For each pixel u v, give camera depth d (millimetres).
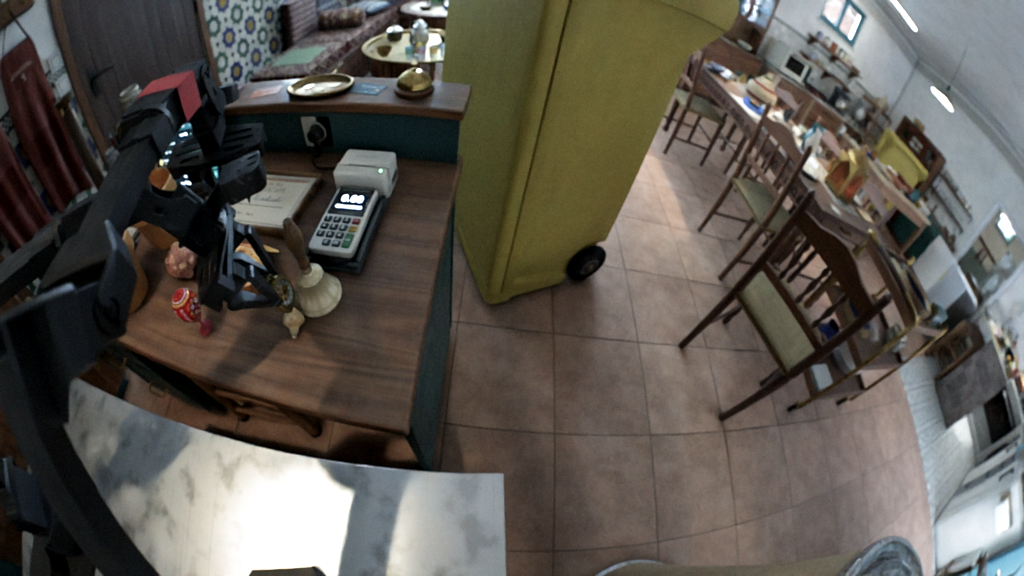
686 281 1726
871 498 993
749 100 1760
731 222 2158
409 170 724
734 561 902
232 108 604
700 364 1428
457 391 1225
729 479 1112
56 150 487
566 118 876
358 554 302
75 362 71
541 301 1513
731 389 1367
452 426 1147
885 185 1986
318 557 288
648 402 1292
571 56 712
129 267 124
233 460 325
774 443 1214
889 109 3115
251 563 258
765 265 980
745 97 1744
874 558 205
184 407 947
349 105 632
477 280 1487
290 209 594
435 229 630
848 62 2836
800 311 867
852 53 2778
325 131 685
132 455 269
